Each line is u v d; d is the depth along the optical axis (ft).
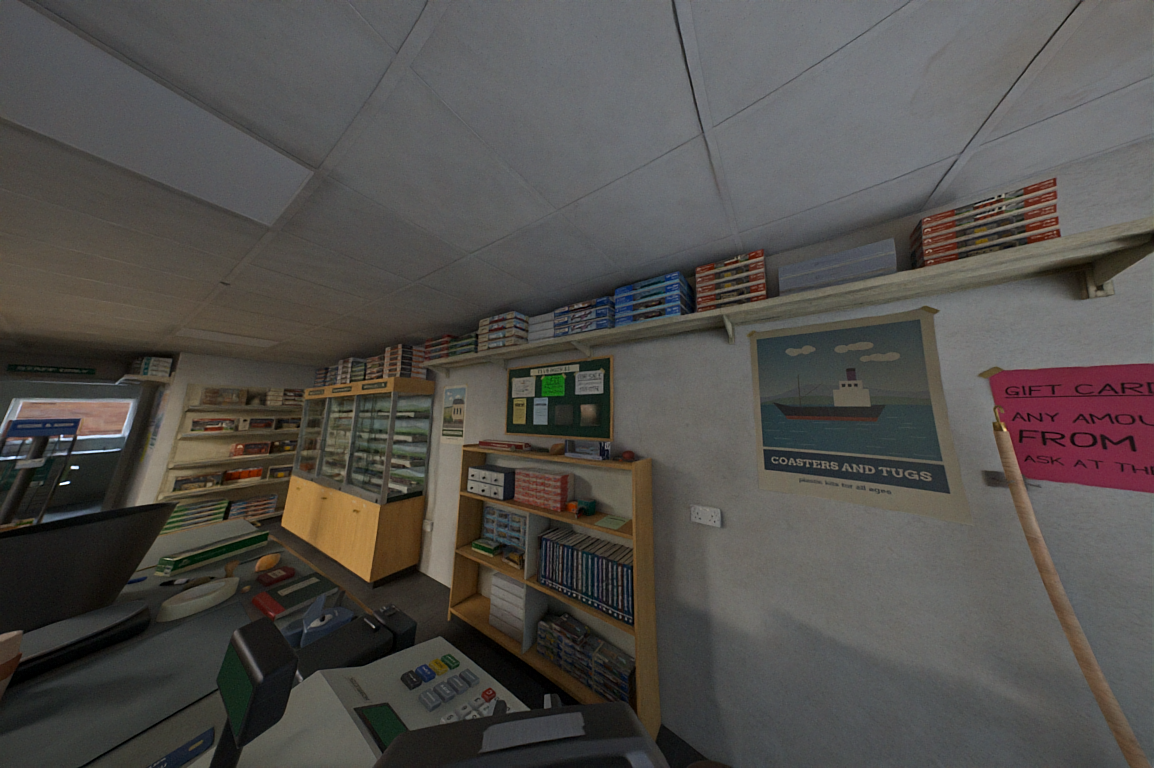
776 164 3.439
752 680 4.785
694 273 5.854
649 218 4.273
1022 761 3.682
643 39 2.388
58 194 4.686
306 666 2.191
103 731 2.571
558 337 6.502
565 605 6.741
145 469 14.357
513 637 6.727
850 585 4.279
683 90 2.703
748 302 4.662
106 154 3.896
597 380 6.915
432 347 9.508
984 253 3.669
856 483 4.318
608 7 2.238
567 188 3.747
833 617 4.348
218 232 5.078
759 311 4.677
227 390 14.491
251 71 2.811
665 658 5.492
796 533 4.618
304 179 3.824
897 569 4.077
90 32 2.816
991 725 3.754
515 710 1.808
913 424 4.103
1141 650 3.426
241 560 4.776
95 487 22.332
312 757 1.465
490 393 9.166
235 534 5.800
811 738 4.427
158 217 4.877
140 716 2.613
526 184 3.687
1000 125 3.304
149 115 3.347
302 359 15.688
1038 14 2.583
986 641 3.762
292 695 1.736
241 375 15.567
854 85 2.775
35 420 8.265
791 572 4.613
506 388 8.770
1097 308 3.646
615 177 3.575
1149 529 3.425
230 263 6.041
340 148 3.357
